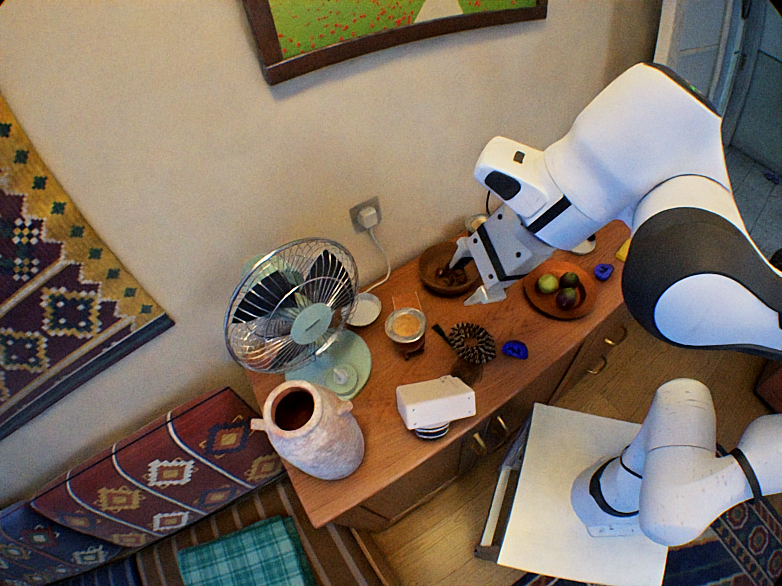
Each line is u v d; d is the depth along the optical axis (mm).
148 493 742
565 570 559
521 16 631
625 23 820
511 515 658
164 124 464
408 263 989
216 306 741
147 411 805
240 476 901
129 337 642
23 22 234
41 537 614
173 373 783
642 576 503
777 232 1808
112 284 557
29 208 389
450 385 657
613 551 557
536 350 758
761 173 2283
